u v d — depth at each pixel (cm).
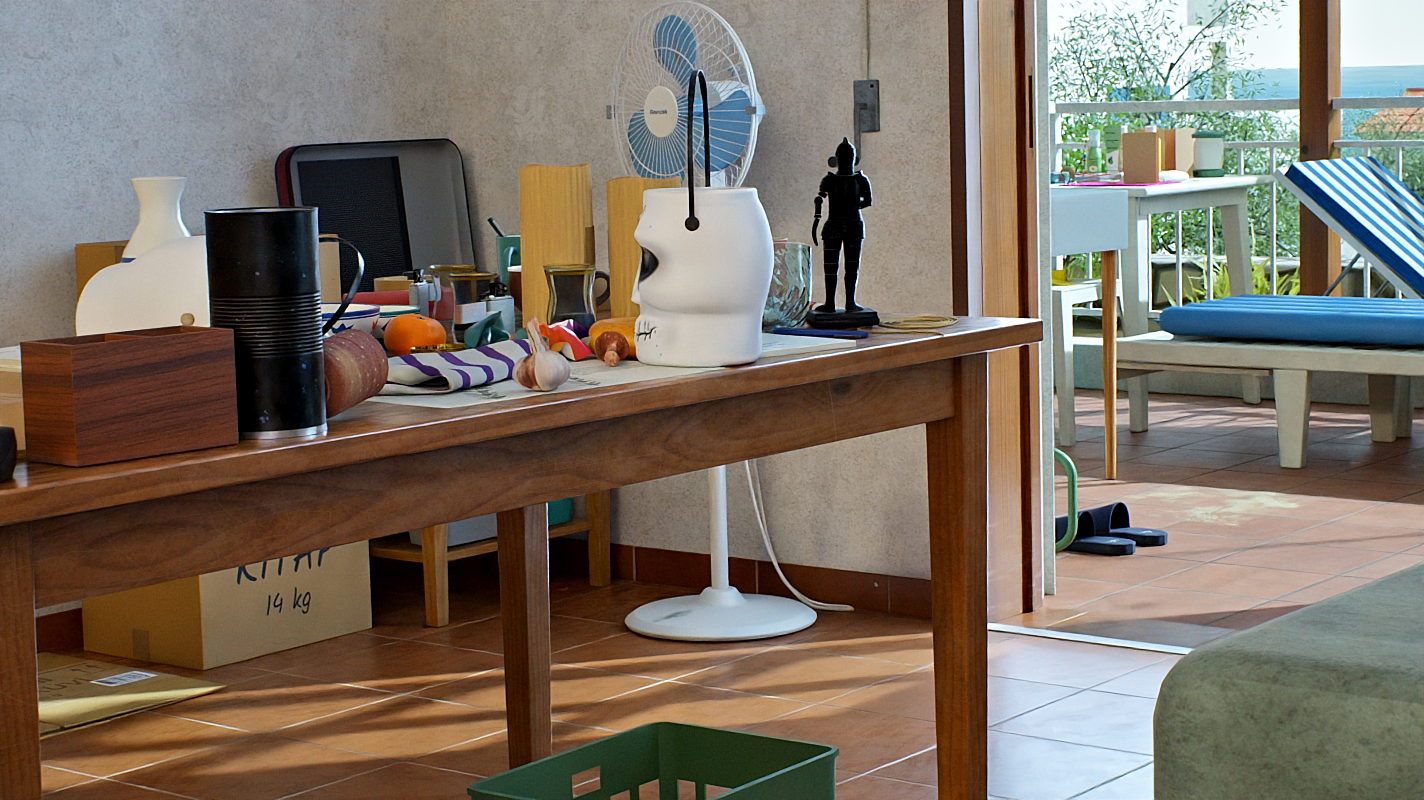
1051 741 417.7
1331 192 760.7
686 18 539.3
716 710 444.1
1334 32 825.9
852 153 318.6
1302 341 711.4
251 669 485.1
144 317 249.3
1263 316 702.7
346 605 513.3
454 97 581.9
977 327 318.0
